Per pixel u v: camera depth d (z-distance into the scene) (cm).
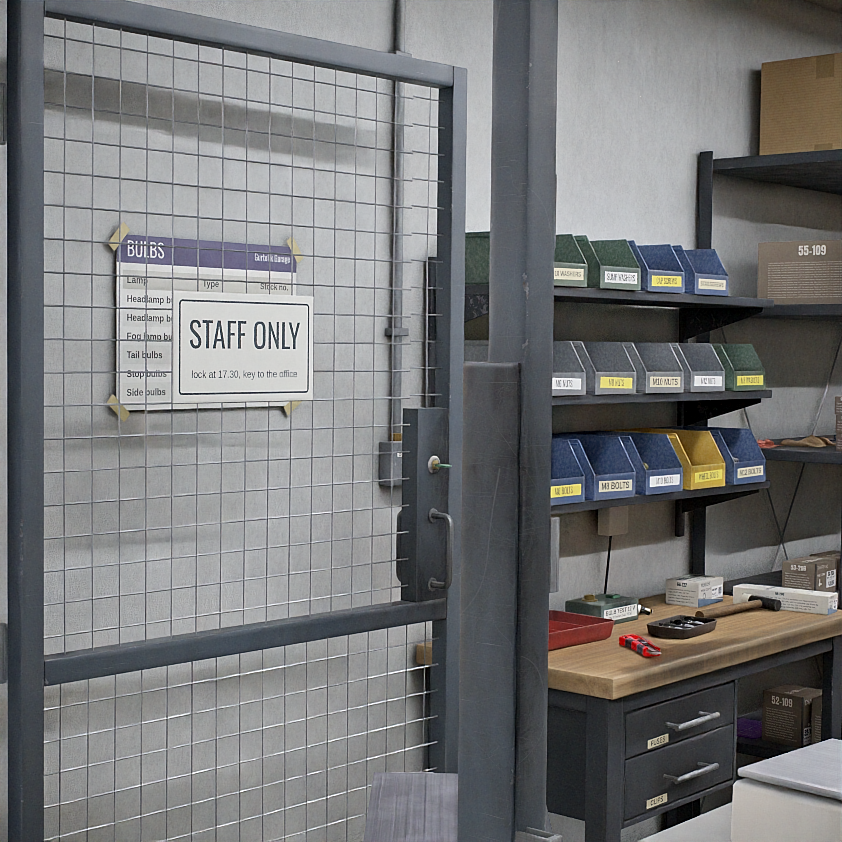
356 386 309.8
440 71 290.2
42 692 234.3
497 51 162.8
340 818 311.3
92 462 241.2
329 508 305.4
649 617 360.0
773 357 436.3
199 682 257.8
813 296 390.3
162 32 245.1
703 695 323.5
